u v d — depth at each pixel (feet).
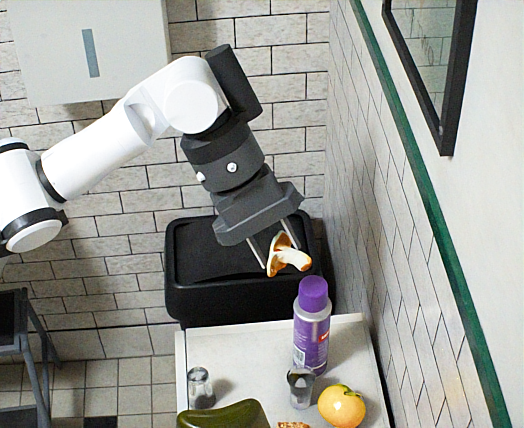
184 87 2.869
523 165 2.043
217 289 5.561
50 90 4.803
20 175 3.021
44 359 6.715
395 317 3.852
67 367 7.483
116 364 7.509
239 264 5.625
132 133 3.030
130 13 4.481
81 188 3.122
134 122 3.092
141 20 4.523
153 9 4.479
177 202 6.197
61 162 3.062
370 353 4.256
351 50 4.445
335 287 5.991
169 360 7.539
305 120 5.738
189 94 2.883
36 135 5.587
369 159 4.219
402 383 3.772
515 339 2.188
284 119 5.714
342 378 4.144
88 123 5.563
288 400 4.055
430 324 3.159
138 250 6.542
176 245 5.912
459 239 2.707
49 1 4.356
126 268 6.686
